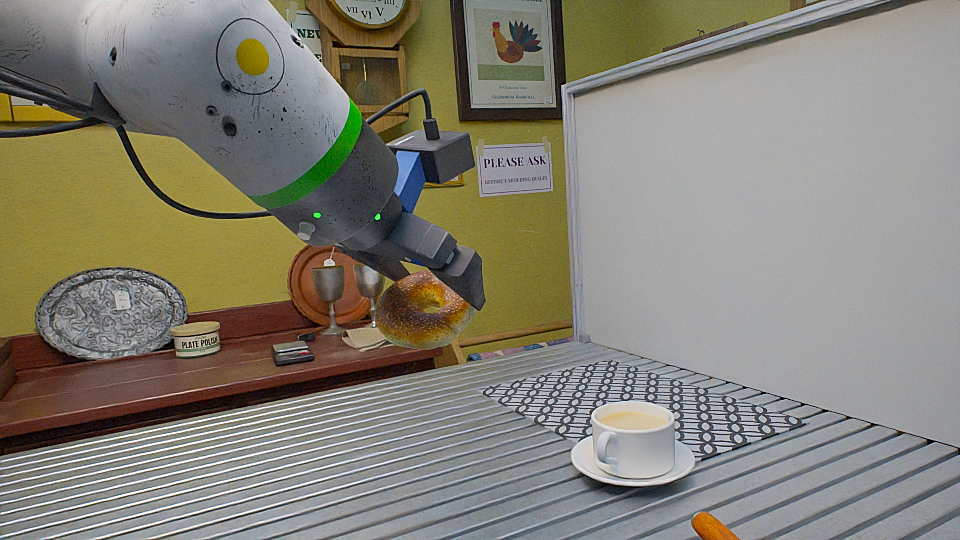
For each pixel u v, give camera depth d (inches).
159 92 14.30
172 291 58.10
